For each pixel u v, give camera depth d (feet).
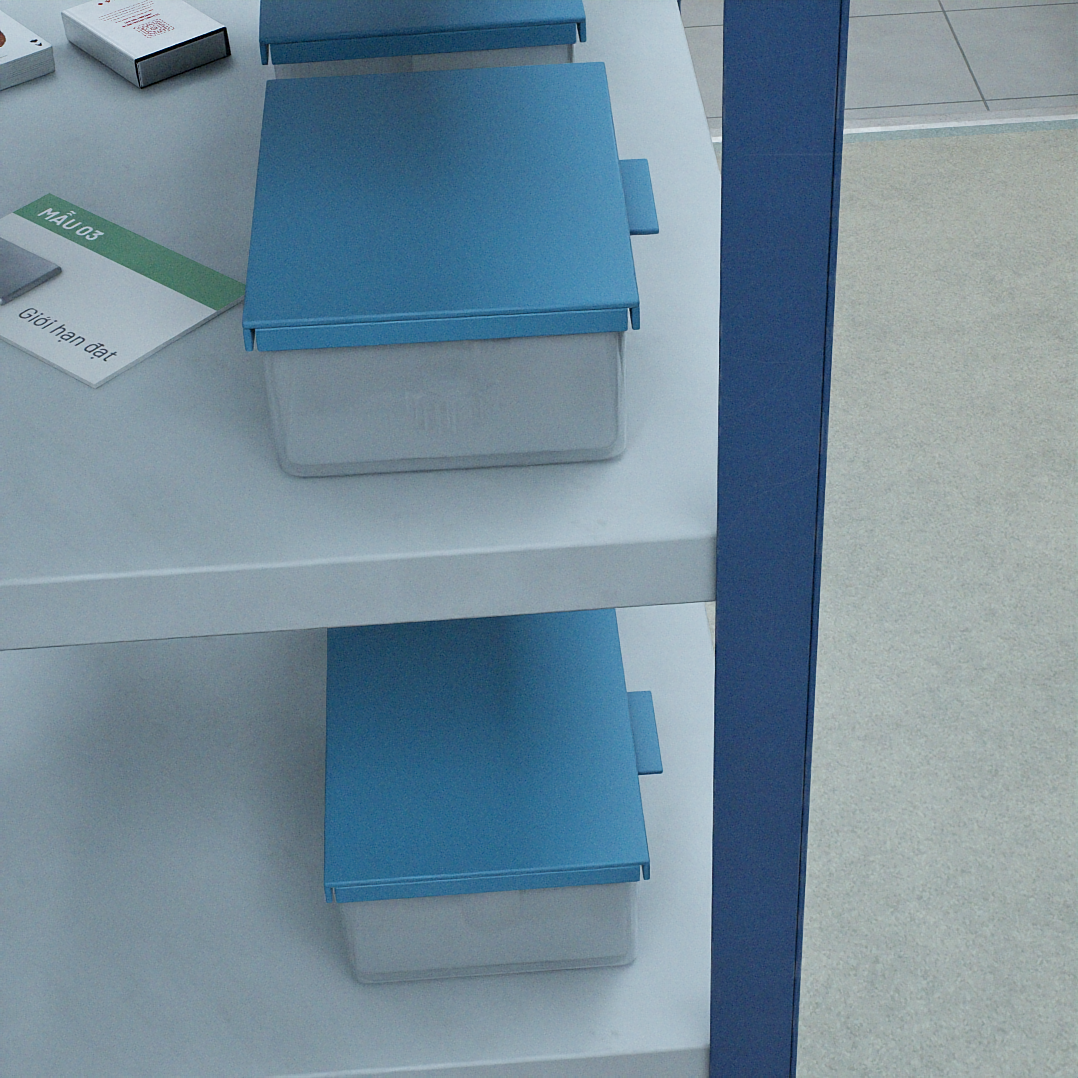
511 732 3.158
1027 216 10.386
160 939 3.184
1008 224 10.338
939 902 7.195
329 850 2.996
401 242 2.537
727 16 2.085
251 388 2.720
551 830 3.009
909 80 11.433
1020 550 8.534
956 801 7.535
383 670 3.267
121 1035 3.054
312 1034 3.044
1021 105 11.191
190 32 3.354
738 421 2.367
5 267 2.921
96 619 2.493
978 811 7.496
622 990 3.083
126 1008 3.090
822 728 7.828
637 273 2.888
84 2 3.557
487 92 2.804
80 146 3.198
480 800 3.057
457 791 3.072
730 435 2.377
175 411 2.689
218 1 3.543
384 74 2.850
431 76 2.842
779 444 2.389
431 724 3.176
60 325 2.829
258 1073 2.997
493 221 2.565
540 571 2.491
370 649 3.303
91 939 3.188
